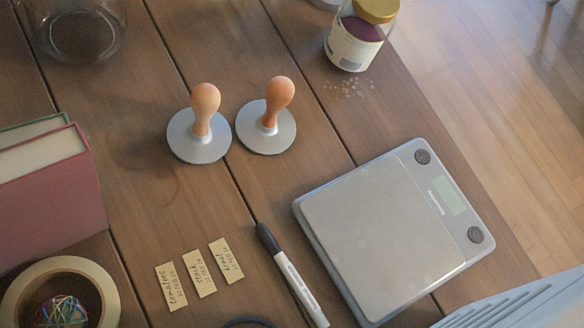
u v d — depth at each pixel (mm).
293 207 646
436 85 1948
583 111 2059
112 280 558
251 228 638
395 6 666
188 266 602
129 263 591
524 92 2030
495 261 694
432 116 763
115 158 635
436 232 669
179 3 742
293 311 611
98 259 586
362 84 757
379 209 663
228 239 627
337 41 710
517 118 1972
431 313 647
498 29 2129
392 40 1985
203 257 612
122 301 574
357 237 642
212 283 601
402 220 665
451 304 657
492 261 693
